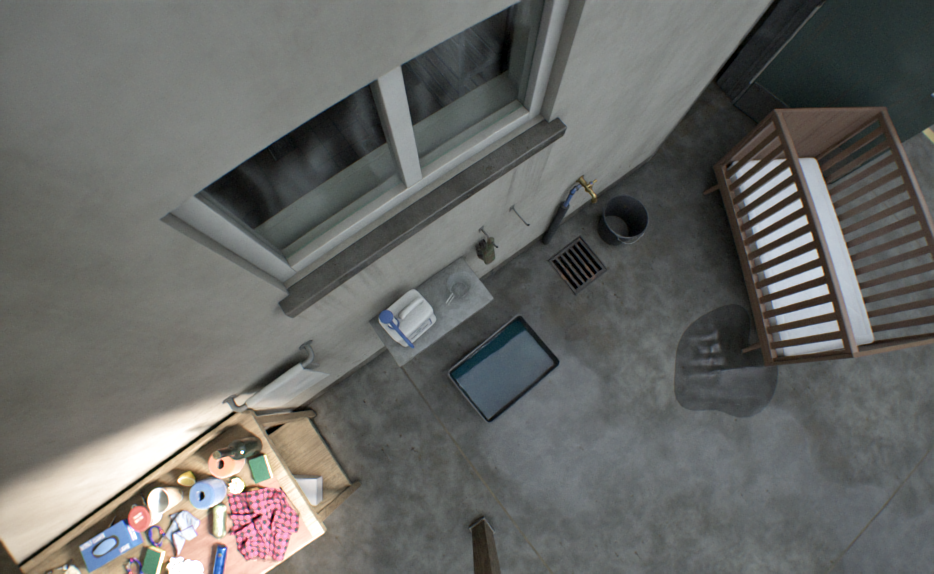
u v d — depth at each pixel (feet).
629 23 3.430
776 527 7.855
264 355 4.595
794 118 7.339
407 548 7.824
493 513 8.005
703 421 8.436
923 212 6.648
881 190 9.855
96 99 1.347
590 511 8.004
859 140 7.790
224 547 5.156
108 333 2.454
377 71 2.179
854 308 7.970
